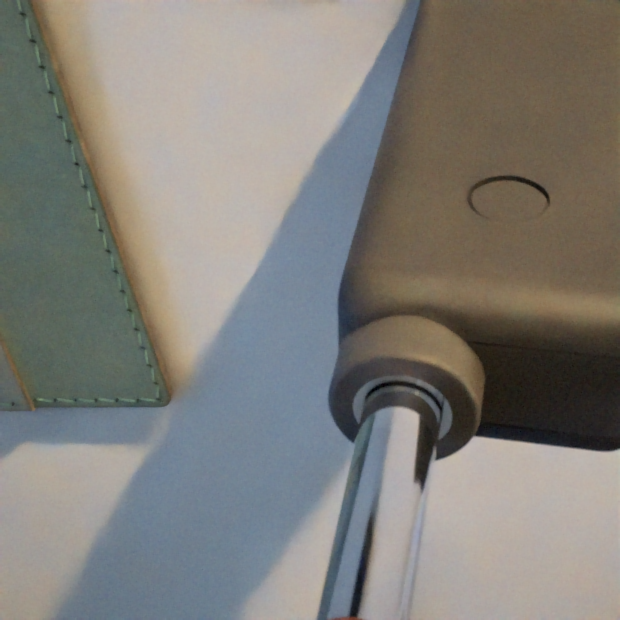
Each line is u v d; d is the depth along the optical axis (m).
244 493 0.213
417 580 0.219
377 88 0.155
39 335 0.193
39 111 0.165
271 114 0.160
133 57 0.159
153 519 0.223
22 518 0.231
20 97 0.164
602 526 0.200
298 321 0.184
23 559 0.240
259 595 0.232
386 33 0.149
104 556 0.234
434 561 0.214
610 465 0.190
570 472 0.193
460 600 0.220
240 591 0.232
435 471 0.199
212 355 0.192
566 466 0.192
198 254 0.179
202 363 0.194
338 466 0.203
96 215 0.174
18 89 0.163
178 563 0.230
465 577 0.215
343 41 0.151
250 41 0.154
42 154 0.169
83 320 0.189
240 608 0.236
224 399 0.198
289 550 0.221
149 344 0.190
